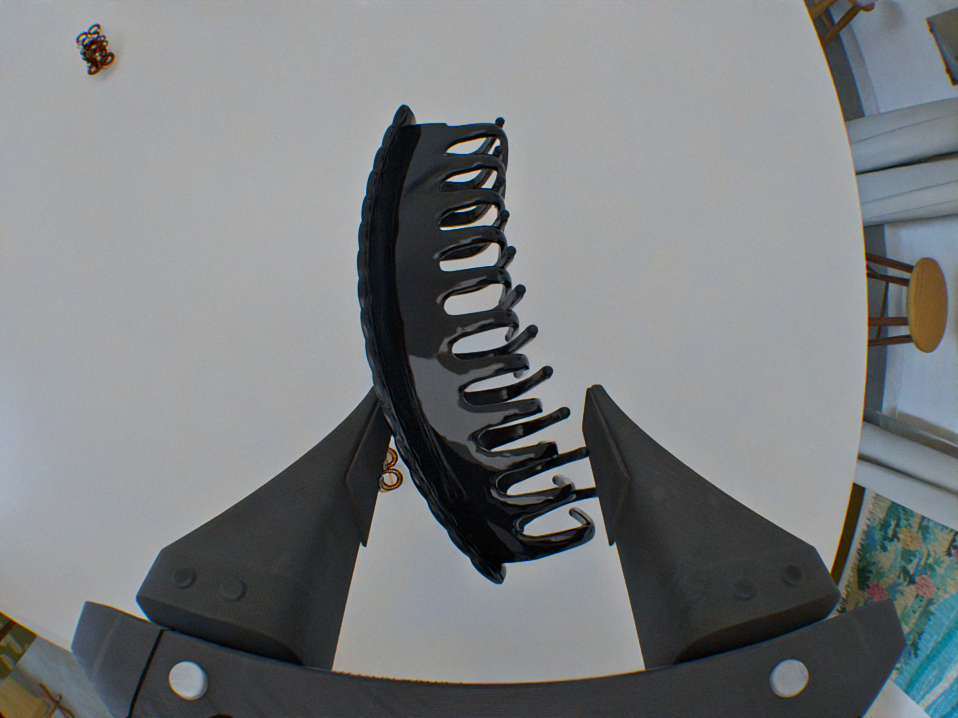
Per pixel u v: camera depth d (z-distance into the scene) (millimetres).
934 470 920
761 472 339
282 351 289
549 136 288
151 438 285
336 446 96
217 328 282
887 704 918
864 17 1015
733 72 293
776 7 288
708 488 81
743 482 338
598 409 115
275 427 294
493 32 274
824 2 869
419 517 312
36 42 205
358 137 276
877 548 1357
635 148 295
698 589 59
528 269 298
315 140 273
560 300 303
